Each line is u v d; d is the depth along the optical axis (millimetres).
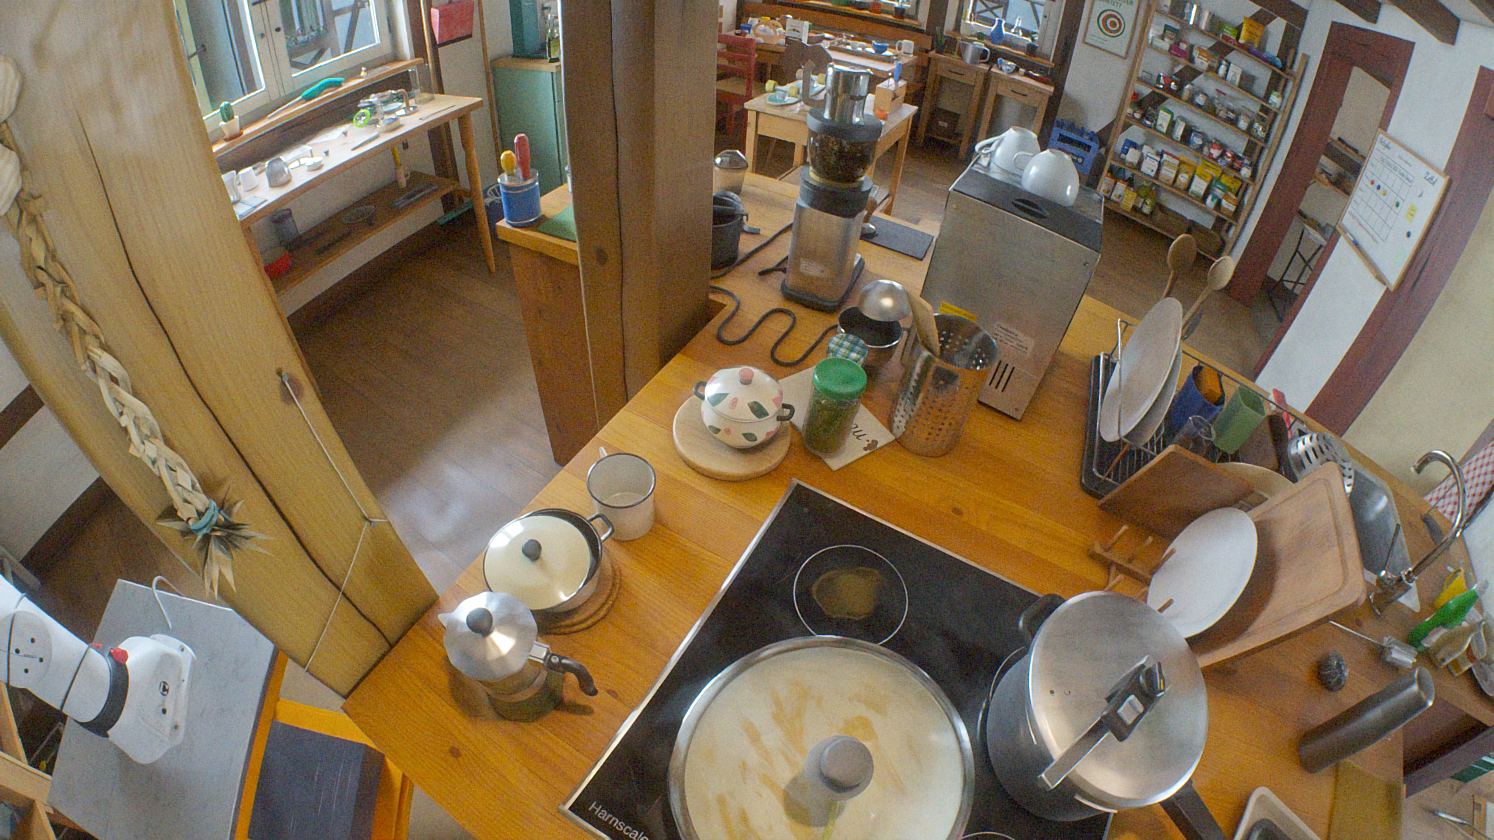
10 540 1226
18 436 1223
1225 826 428
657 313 958
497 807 512
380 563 572
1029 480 834
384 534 564
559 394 1686
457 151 2835
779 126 2457
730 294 1122
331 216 2337
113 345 252
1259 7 2137
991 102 3615
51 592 1347
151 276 264
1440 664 450
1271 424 705
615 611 685
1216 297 3090
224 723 592
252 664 664
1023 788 479
